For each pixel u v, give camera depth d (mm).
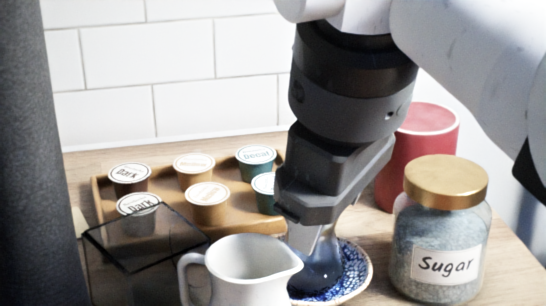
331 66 515
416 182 666
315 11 473
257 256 634
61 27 889
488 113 359
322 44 516
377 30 500
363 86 520
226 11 918
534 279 732
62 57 905
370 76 514
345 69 512
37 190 530
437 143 782
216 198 792
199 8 910
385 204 831
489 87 355
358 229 806
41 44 501
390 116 549
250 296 586
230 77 958
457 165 691
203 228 799
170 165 890
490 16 371
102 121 952
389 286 725
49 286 564
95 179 865
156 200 790
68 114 939
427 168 687
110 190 866
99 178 871
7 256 549
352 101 529
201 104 967
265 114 991
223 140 980
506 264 753
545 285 724
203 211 790
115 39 908
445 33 389
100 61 916
